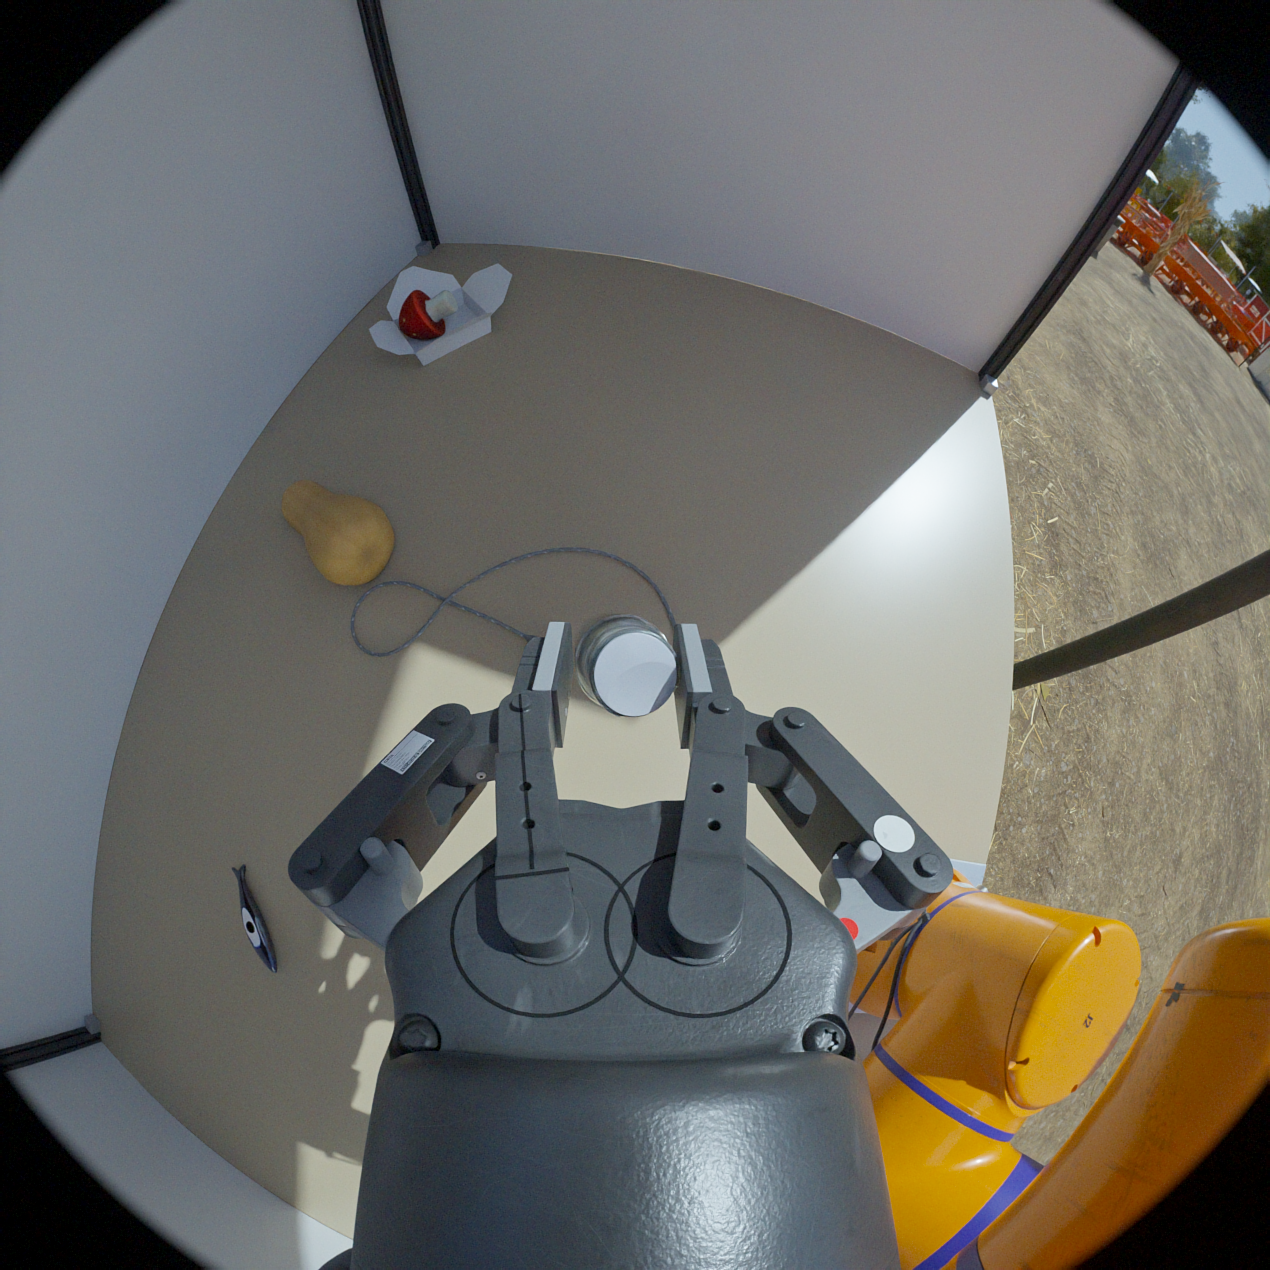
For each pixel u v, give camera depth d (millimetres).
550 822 80
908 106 343
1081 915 210
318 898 67
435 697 513
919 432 668
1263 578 261
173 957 362
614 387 664
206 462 542
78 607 360
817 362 705
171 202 255
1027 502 1506
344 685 512
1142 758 1177
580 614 550
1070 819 1117
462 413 643
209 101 189
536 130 541
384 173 580
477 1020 52
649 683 136
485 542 576
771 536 591
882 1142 168
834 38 282
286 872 433
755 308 747
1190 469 1793
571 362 680
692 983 60
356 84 373
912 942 325
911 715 523
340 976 397
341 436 631
